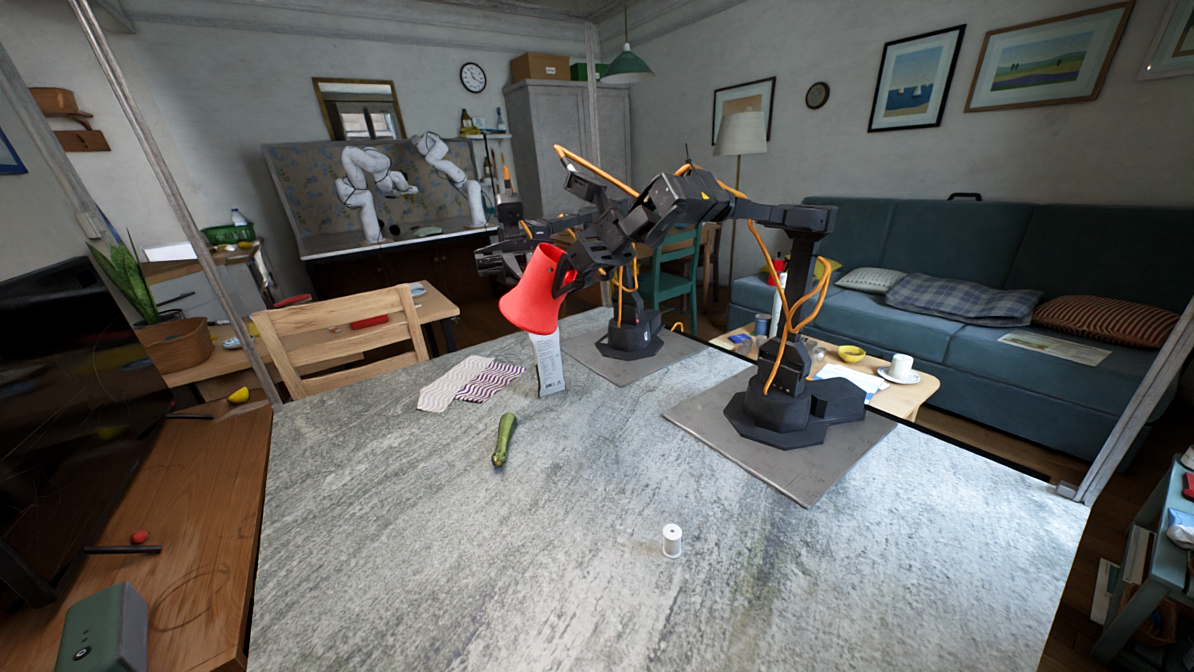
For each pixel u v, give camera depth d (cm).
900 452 76.0
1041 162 208.6
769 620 50.5
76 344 83.2
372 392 109.8
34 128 128.4
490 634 51.1
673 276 290.4
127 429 89.7
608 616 52.2
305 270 361.8
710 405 92.6
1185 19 164.7
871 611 50.7
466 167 362.2
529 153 401.8
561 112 393.0
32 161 121.9
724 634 49.4
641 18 390.8
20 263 103.3
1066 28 189.3
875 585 53.7
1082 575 122.9
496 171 428.0
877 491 68.0
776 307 187.7
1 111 116.2
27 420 66.0
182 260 208.5
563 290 55.5
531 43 411.3
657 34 383.1
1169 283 173.6
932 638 47.6
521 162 422.2
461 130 388.5
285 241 347.2
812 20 274.9
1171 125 175.0
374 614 54.4
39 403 69.4
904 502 65.6
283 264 351.4
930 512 63.5
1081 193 200.7
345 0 317.8
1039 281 205.3
